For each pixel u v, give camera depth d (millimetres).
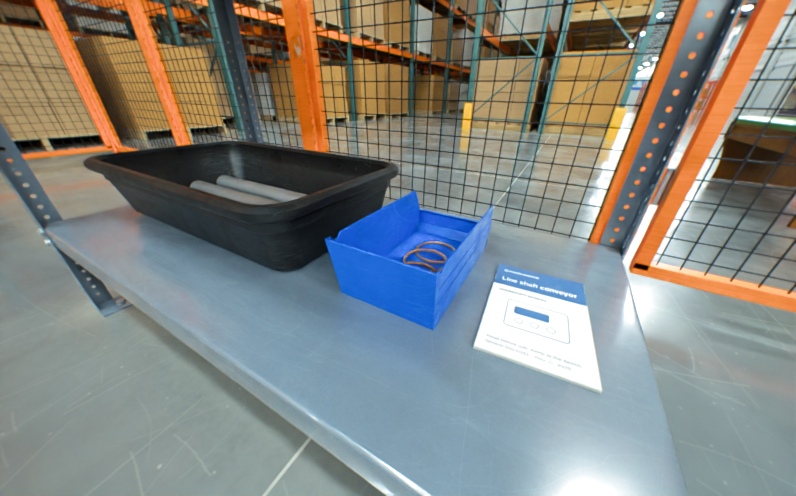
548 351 338
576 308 409
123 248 547
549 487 223
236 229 444
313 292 437
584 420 270
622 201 558
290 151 789
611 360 334
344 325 376
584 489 222
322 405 278
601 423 268
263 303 412
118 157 679
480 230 469
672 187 657
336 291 441
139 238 585
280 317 387
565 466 236
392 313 398
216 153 868
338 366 319
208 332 360
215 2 819
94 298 749
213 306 404
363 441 250
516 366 324
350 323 379
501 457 241
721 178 2192
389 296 377
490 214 513
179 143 1668
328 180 752
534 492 220
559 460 240
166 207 553
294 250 452
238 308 401
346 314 395
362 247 458
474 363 326
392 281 355
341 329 369
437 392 293
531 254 559
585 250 579
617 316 403
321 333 362
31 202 618
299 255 466
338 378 305
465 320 389
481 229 475
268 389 296
